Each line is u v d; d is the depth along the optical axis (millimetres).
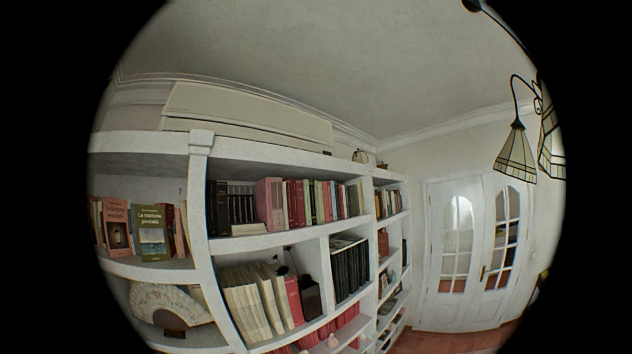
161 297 157
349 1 240
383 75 658
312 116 870
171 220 325
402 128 1321
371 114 1085
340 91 811
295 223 536
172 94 312
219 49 347
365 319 731
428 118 1087
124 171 186
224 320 237
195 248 260
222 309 250
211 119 461
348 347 637
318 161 626
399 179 1325
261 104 635
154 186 362
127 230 131
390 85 737
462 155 1037
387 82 713
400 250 1140
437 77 581
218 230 350
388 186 1630
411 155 1473
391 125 1266
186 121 382
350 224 704
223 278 375
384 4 228
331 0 238
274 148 491
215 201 359
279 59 518
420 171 1395
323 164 644
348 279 702
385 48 467
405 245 1358
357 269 733
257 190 556
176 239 290
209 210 339
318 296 526
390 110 1019
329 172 713
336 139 1304
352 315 764
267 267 531
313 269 584
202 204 300
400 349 805
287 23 330
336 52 514
